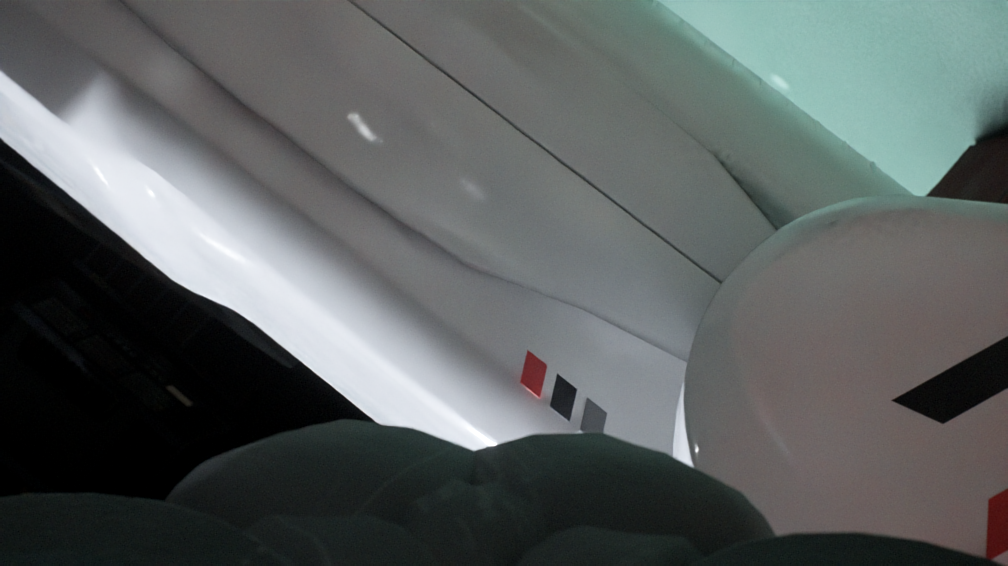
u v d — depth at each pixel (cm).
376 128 22.8
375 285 22.9
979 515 17.6
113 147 24.4
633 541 6.4
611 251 22.2
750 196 22.4
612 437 7.3
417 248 22.7
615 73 22.9
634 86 22.8
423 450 7.0
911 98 56.0
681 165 22.4
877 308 18.2
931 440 17.8
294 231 23.3
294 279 23.8
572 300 22.1
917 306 18.2
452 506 6.5
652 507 6.6
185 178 24.0
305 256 23.4
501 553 6.3
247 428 704.7
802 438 17.9
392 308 22.9
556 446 7.1
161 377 668.6
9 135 30.4
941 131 56.4
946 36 51.2
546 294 22.2
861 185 22.9
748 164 22.5
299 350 29.6
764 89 24.4
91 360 670.9
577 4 23.5
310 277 23.6
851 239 18.4
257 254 24.0
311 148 22.8
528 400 22.4
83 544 6.0
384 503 6.5
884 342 18.1
